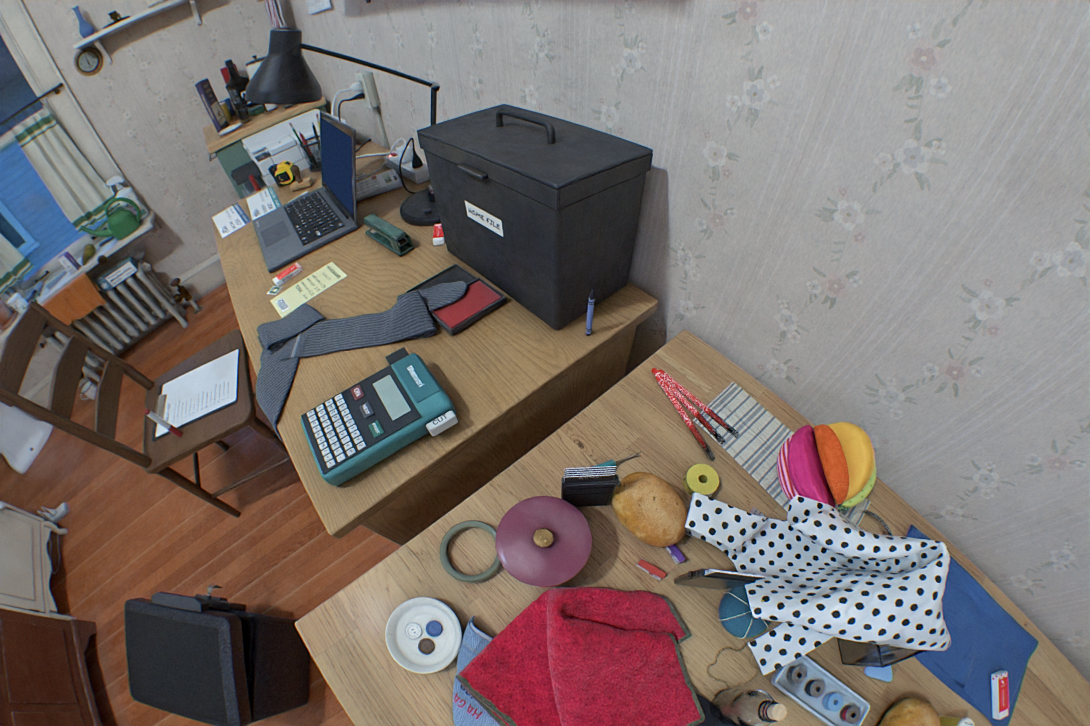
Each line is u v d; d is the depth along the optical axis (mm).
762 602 328
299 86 470
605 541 426
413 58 727
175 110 1197
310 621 368
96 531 1052
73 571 938
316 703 818
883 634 256
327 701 825
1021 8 104
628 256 587
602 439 502
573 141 459
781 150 351
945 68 180
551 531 378
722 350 615
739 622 336
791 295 455
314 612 374
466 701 311
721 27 301
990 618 304
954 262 269
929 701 268
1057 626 267
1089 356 185
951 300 289
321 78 1224
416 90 807
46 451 1259
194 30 1013
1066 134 131
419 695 328
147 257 1516
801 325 467
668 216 537
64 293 1101
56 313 1107
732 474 466
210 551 1061
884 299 354
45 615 703
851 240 349
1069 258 173
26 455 1185
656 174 504
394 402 474
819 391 499
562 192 395
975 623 307
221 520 1130
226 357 982
